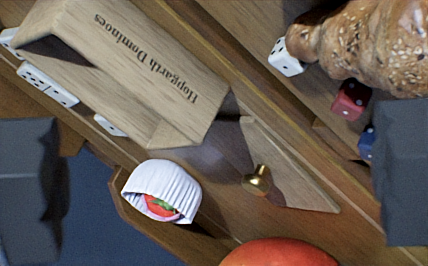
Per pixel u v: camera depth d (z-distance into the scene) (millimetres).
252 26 506
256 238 839
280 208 741
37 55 571
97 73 595
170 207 743
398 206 130
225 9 503
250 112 605
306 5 464
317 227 741
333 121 563
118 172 832
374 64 403
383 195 135
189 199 750
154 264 1351
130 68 538
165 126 611
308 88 540
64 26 515
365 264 767
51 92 707
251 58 555
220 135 650
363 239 718
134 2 543
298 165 643
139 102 612
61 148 795
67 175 146
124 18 539
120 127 603
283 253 744
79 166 1278
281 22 489
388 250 714
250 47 528
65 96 701
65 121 792
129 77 538
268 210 758
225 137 649
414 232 133
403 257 713
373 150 143
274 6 478
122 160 815
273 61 493
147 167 760
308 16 450
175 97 556
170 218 756
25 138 133
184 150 723
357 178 621
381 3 398
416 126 129
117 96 603
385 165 132
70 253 1266
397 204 130
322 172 639
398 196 128
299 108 579
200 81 567
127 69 537
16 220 131
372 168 145
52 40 578
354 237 723
